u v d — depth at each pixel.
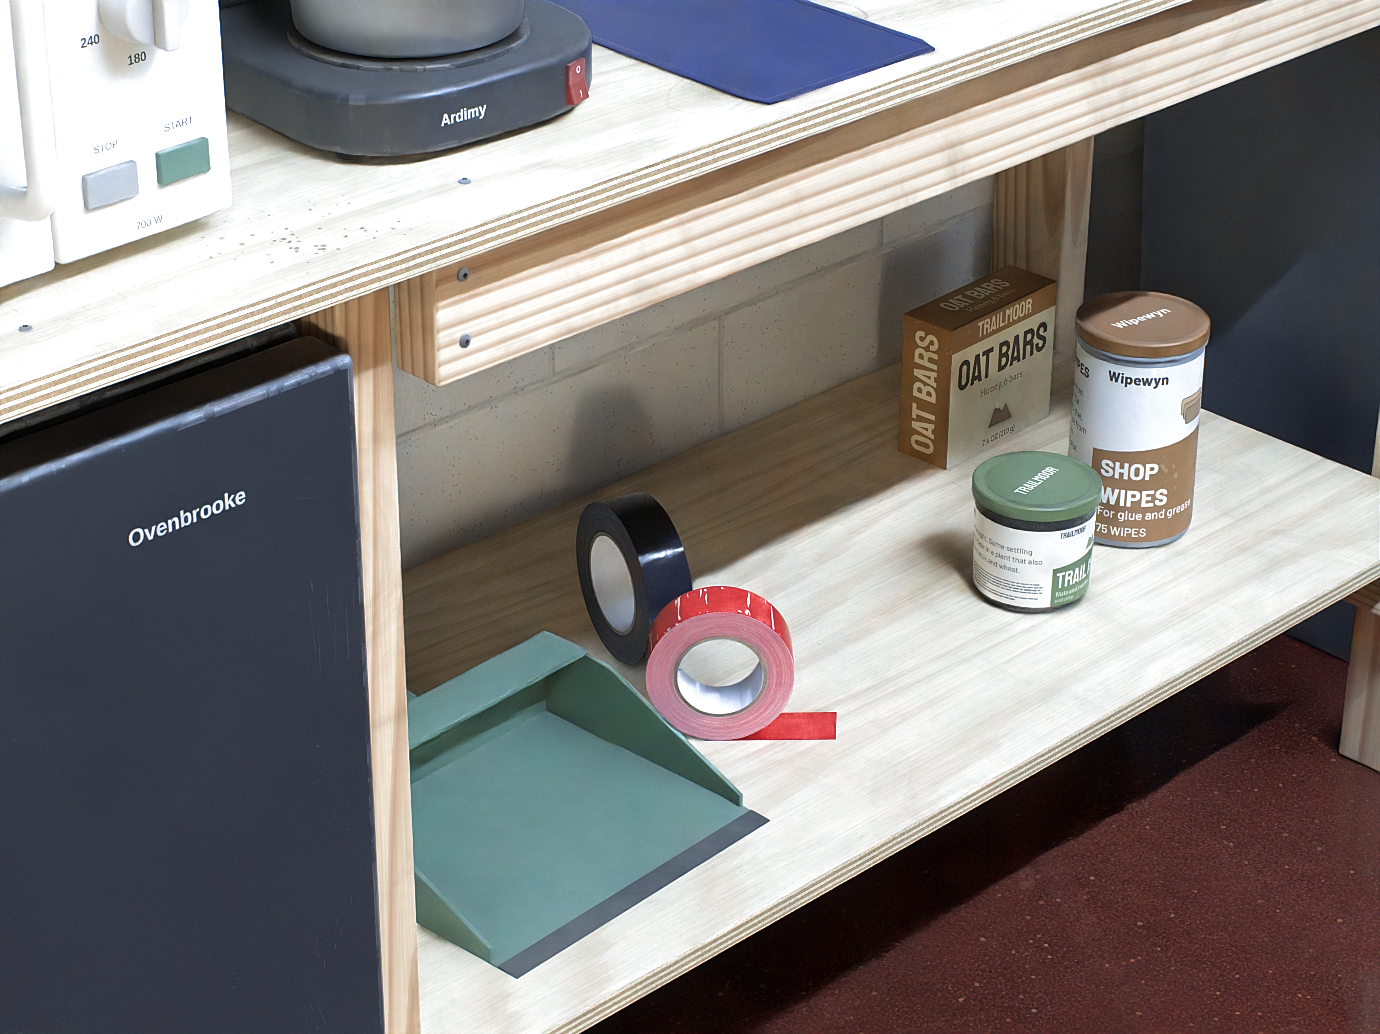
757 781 2.340
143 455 1.638
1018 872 2.747
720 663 2.491
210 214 1.702
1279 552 2.659
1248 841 2.792
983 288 2.806
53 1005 1.726
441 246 1.680
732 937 2.183
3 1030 1.706
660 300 1.862
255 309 1.604
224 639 1.723
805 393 2.920
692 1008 2.571
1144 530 2.652
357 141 1.754
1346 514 2.721
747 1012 2.567
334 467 1.736
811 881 2.228
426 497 2.617
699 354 2.797
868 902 2.705
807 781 2.340
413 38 1.766
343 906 1.863
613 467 2.768
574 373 2.691
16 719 1.638
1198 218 2.999
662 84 1.885
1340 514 2.721
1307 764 2.904
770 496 2.744
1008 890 2.722
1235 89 2.911
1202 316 2.622
